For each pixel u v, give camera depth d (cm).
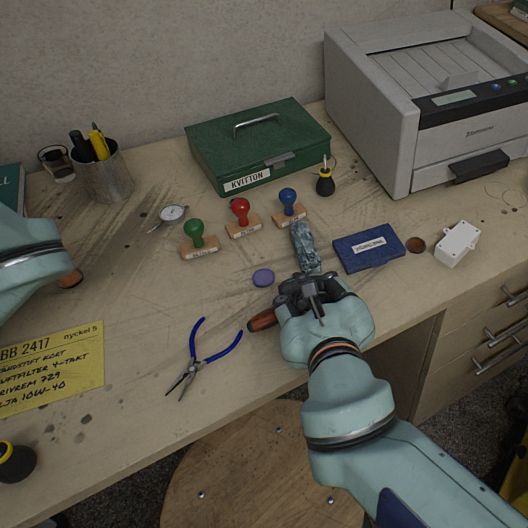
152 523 112.2
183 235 81.2
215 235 79.6
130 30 84.2
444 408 137.5
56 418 58.6
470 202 93.1
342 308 55.6
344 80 94.9
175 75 93.7
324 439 39.4
